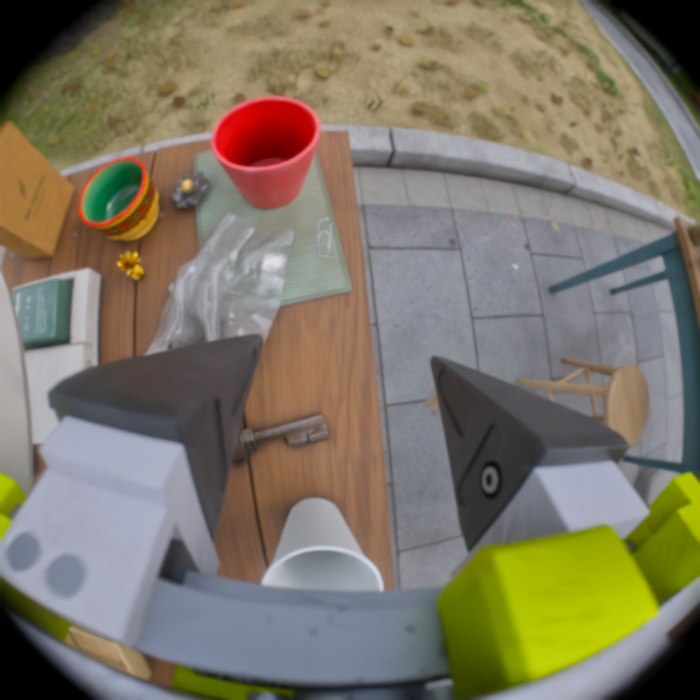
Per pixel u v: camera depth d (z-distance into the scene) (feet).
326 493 1.057
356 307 1.141
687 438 2.049
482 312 4.047
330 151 1.195
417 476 3.691
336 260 1.139
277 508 1.025
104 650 0.760
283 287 1.100
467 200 4.208
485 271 4.124
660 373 4.700
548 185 4.396
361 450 1.092
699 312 1.833
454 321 3.966
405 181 4.074
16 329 0.211
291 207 1.134
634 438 2.627
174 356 0.200
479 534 0.184
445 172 4.215
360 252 1.165
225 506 0.996
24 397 0.206
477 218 4.205
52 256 0.957
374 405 1.116
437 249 4.042
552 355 4.184
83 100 2.831
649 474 4.180
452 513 3.713
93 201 0.870
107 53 2.904
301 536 0.707
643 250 2.504
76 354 0.849
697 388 1.965
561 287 4.020
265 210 1.117
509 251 4.236
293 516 0.908
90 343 0.912
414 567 3.563
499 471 0.178
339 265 1.139
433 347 3.885
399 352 3.810
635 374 2.703
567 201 4.615
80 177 1.003
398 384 3.770
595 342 4.378
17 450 0.187
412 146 3.735
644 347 4.644
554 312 4.268
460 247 4.101
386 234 3.944
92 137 2.941
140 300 1.018
